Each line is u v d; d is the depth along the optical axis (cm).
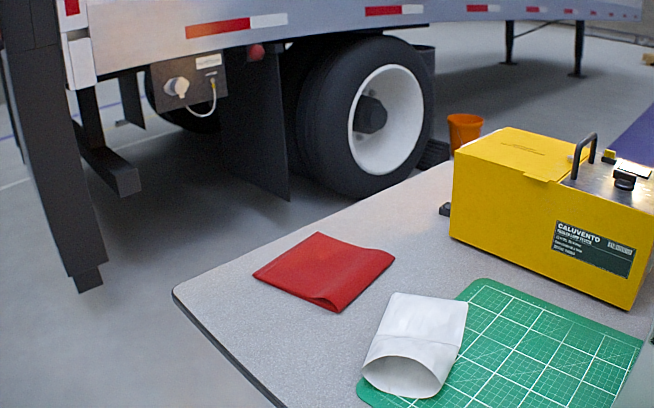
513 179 64.1
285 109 236.4
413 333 56.7
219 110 236.9
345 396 48.4
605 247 55.2
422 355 47.8
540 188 61.0
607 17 470.3
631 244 51.9
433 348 50.4
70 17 121.4
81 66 129.5
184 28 150.1
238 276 71.3
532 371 48.5
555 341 52.5
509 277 66.6
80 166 140.1
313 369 52.6
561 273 62.1
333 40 242.6
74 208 142.5
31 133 124.8
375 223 84.8
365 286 66.5
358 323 60.0
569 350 50.6
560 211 59.5
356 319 60.7
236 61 208.4
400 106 265.2
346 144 226.2
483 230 71.4
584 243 57.7
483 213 70.4
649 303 56.2
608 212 53.5
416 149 266.6
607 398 42.4
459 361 51.7
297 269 71.2
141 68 212.7
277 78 188.1
